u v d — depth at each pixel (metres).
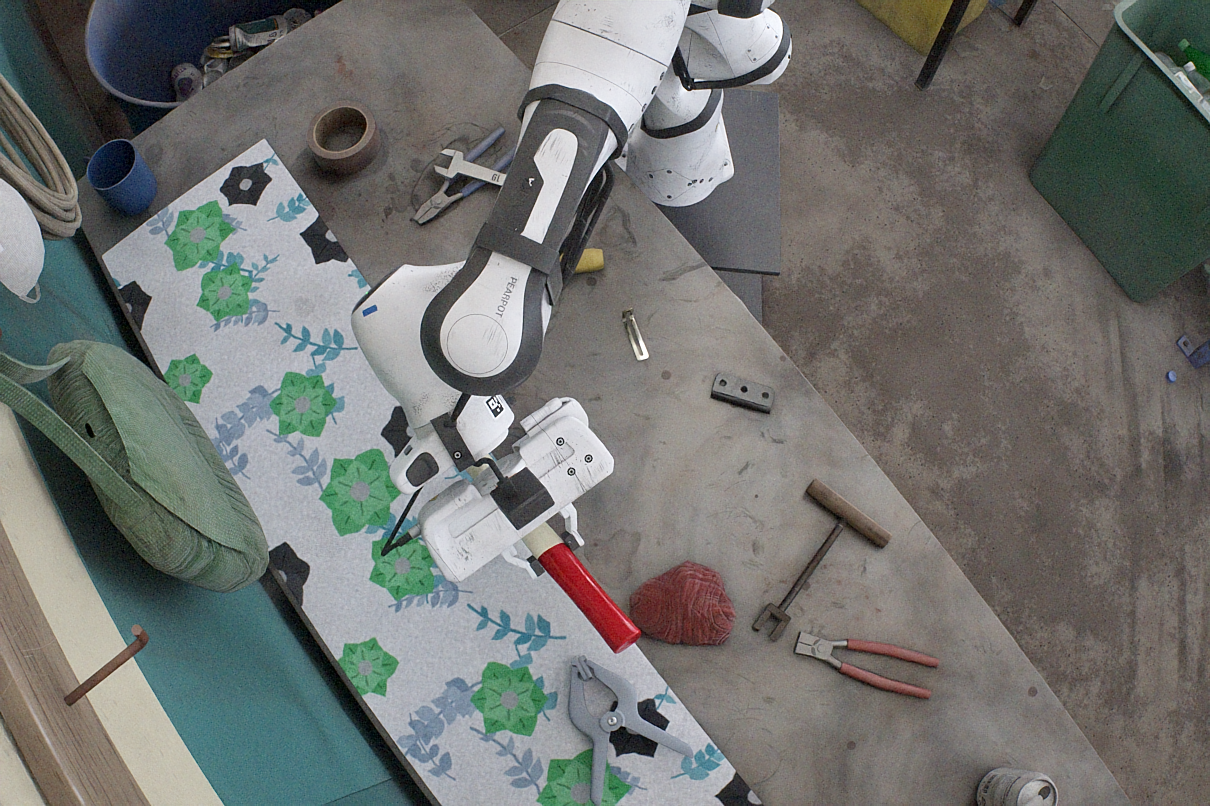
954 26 2.052
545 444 0.907
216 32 1.882
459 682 1.069
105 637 0.579
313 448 1.152
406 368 0.838
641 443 1.156
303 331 1.198
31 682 0.401
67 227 0.875
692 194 1.424
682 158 1.335
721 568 1.111
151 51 1.726
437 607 1.095
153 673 0.616
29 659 0.414
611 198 1.255
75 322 1.008
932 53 2.183
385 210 1.254
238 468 1.145
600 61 0.734
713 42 1.052
